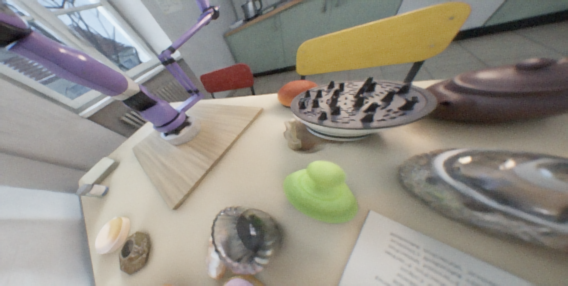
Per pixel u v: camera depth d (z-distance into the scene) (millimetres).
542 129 149
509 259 107
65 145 736
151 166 395
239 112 413
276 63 1740
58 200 444
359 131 169
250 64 1911
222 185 264
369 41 437
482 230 121
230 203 231
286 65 1710
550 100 129
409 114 152
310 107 223
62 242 309
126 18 1118
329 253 147
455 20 333
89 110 784
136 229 271
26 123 628
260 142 305
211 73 825
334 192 135
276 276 150
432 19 348
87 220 354
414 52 405
